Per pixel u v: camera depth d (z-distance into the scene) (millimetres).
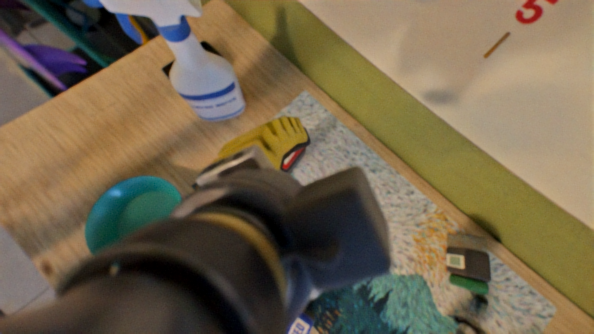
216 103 442
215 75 392
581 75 207
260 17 525
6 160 473
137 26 937
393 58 318
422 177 492
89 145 484
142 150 485
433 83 301
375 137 515
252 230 69
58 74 1379
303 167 484
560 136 247
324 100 528
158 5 282
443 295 431
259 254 64
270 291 56
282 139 127
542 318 429
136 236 55
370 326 414
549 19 197
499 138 291
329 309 419
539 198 334
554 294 440
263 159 97
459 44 250
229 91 428
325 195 65
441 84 294
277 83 536
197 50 352
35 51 1114
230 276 50
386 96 401
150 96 517
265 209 76
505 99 256
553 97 229
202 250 52
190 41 335
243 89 529
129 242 53
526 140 272
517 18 208
